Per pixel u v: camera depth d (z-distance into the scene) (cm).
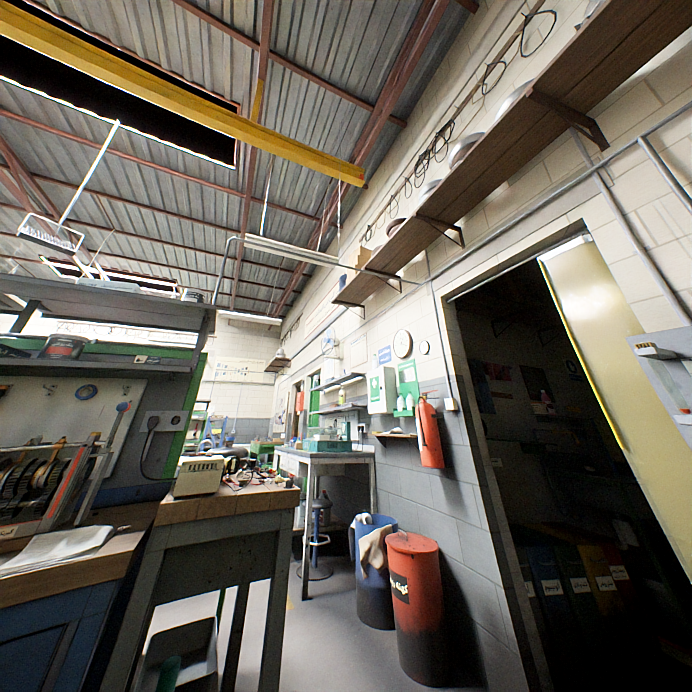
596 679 173.4
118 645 70.9
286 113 352.4
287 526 89.3
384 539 211.0
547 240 166.2
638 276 126.8
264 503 88.2
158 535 78.6
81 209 512.5
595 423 300.3
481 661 163.7
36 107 366.4
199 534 81.4
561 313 152.4
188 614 211.3
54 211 502.2
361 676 161.0
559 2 194.6
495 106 221.9
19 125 391.8
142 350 146.5
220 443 510.4
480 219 209.5
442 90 295.1
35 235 271.0
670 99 133.1
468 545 176.1
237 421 800.3
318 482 399.4
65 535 81.3
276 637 80.2
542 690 146.2
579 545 199.6
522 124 156.4
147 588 74.9
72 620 69.8
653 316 120.8
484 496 172.8
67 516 96.1
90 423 126.9
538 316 314.9
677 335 91.1
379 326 318.4
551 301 338.0
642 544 274.7
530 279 360.7
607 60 135.3
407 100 335.4
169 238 573.8
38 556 75.4
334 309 475.8
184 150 398.2
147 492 126.1
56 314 162.5
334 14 278.5
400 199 330.3
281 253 353.5
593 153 152.8
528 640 151.8
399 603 172.8
